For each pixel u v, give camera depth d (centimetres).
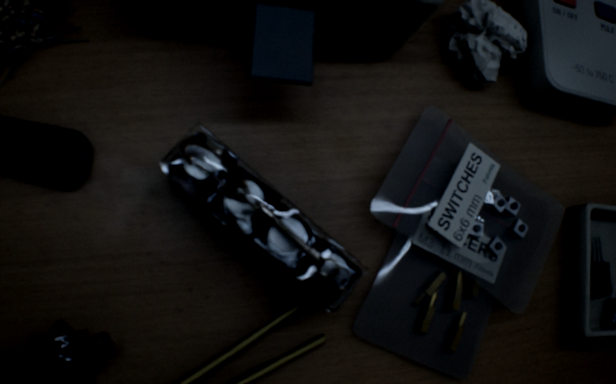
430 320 20.2
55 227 18.4
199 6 18.0
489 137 22.7
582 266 21.3
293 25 17.6
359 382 19.8
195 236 19.4
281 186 20.4
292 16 17.6
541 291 22.1
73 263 18.3
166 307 18.8
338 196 20.8
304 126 21.0
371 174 21.2
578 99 21.8
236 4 17.9
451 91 22.7
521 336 21.6
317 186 20.7
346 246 20.6
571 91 21.4
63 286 18.1
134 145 19.5
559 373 21.7
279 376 19.3
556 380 21.7
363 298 20.4
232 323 19.2
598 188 23.7
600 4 22.5
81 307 18.1
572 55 21.7
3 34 19.0
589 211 21.5
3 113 18.5
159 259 19.0
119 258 18.7
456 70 22.9
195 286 19.1
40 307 17.8
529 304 21.9
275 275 19.8
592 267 22.2
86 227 18.6
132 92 19.7
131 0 20.3
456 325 20.4
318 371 19.6
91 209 18.8
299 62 17.4
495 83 23.3
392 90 22.0
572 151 23.7
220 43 20.8
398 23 18.7
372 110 21.7
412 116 22.0
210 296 19.2
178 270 19.1
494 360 21.1
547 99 22.4
